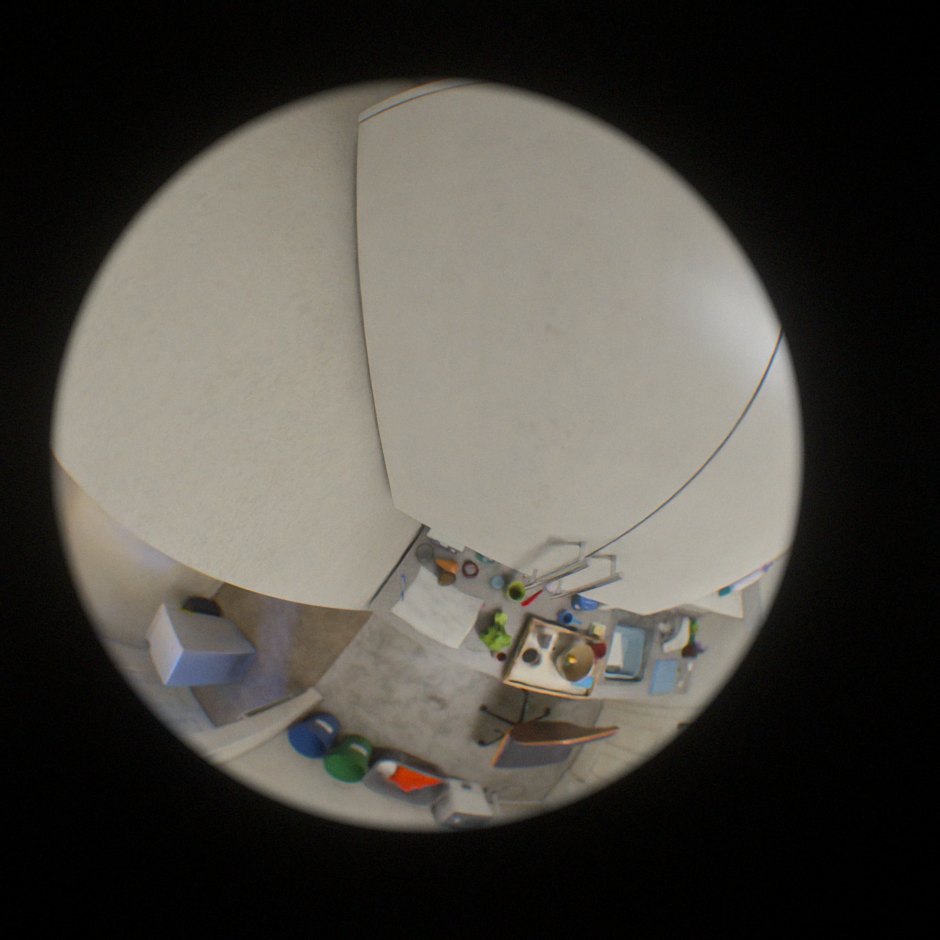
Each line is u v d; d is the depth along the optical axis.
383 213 0.097
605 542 0.197
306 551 0.309
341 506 0.366
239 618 1.024
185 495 0.106
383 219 0.102
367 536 0.517
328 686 0.815
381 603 0.753
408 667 1.029
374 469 0.426
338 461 0.315
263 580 0.224
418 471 0.328
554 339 0.117
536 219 0.063
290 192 0.057
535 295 0.103
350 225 0.131
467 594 0.788
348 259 0.162
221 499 0.148
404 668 1.021
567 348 0.115
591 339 0.100
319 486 0.294
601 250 0.055
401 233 0.108
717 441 0.055
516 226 0.073
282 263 0.108
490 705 0.750
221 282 0.072
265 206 0.053
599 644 0.456
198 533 0.122
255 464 0.182
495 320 0.132
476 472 0.256
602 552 0.210
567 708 0.558
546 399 0.150
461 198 0.071
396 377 0.225
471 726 0.617
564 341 0.113
